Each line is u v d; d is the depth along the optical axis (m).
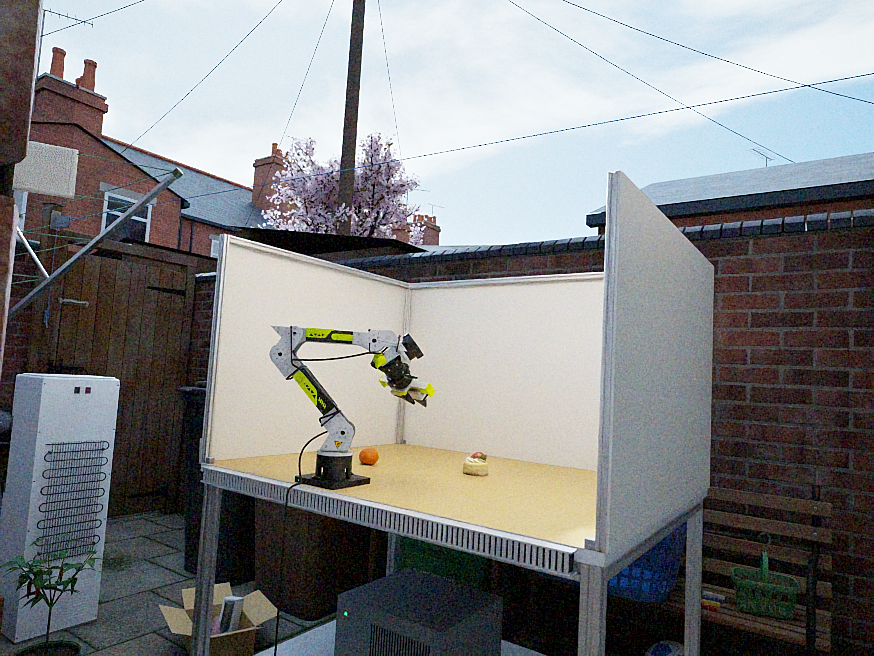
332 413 1.493
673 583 2.069
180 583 3.035
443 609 1.722
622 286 1.070
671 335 1.376
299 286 2.027
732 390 2.363
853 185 4.391
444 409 2.365
